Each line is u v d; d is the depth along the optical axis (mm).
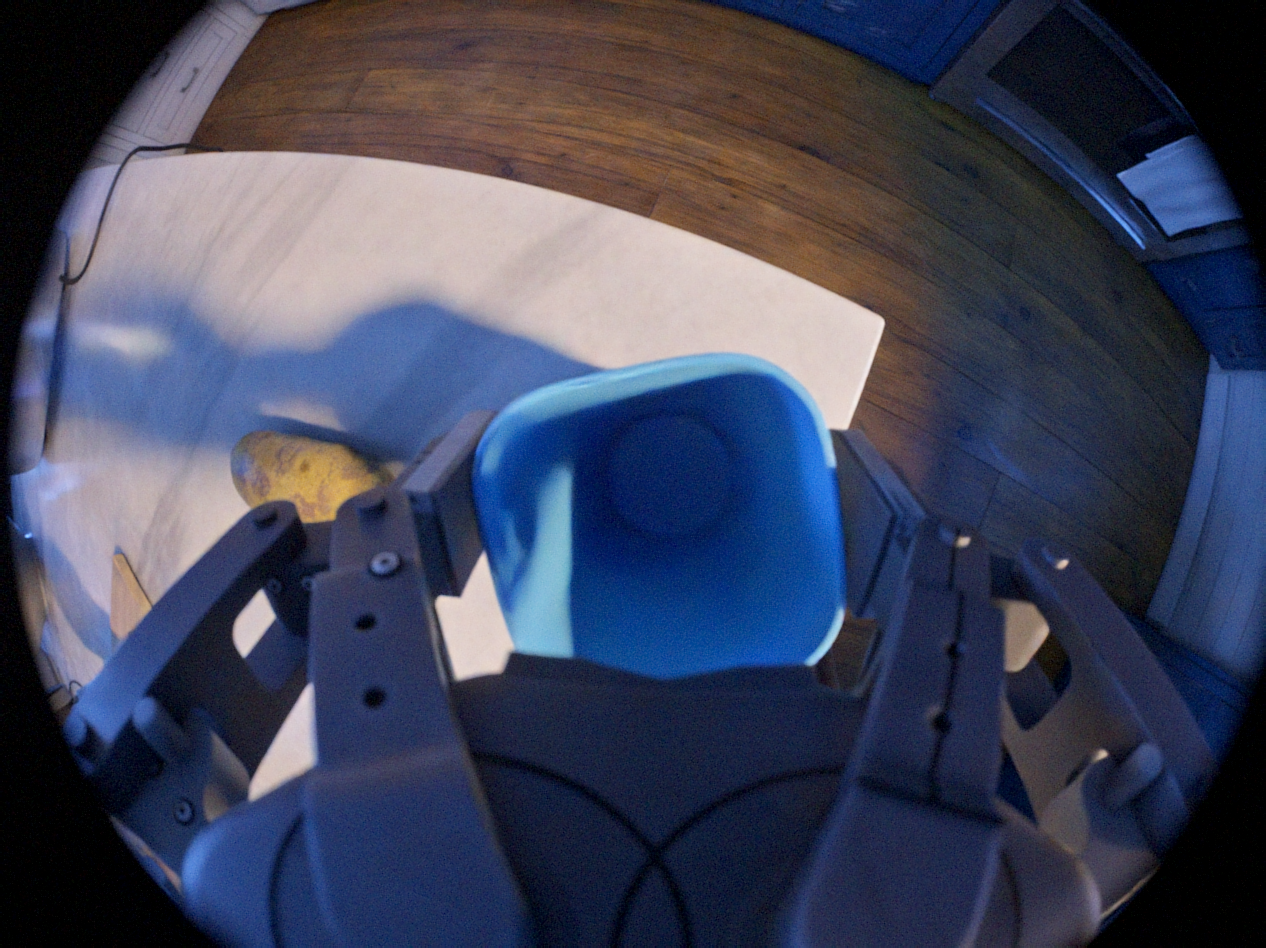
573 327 178
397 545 57
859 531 82
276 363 184
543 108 1000
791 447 99
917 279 1023
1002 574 62
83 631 237
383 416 185
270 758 222
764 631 104
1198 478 979
